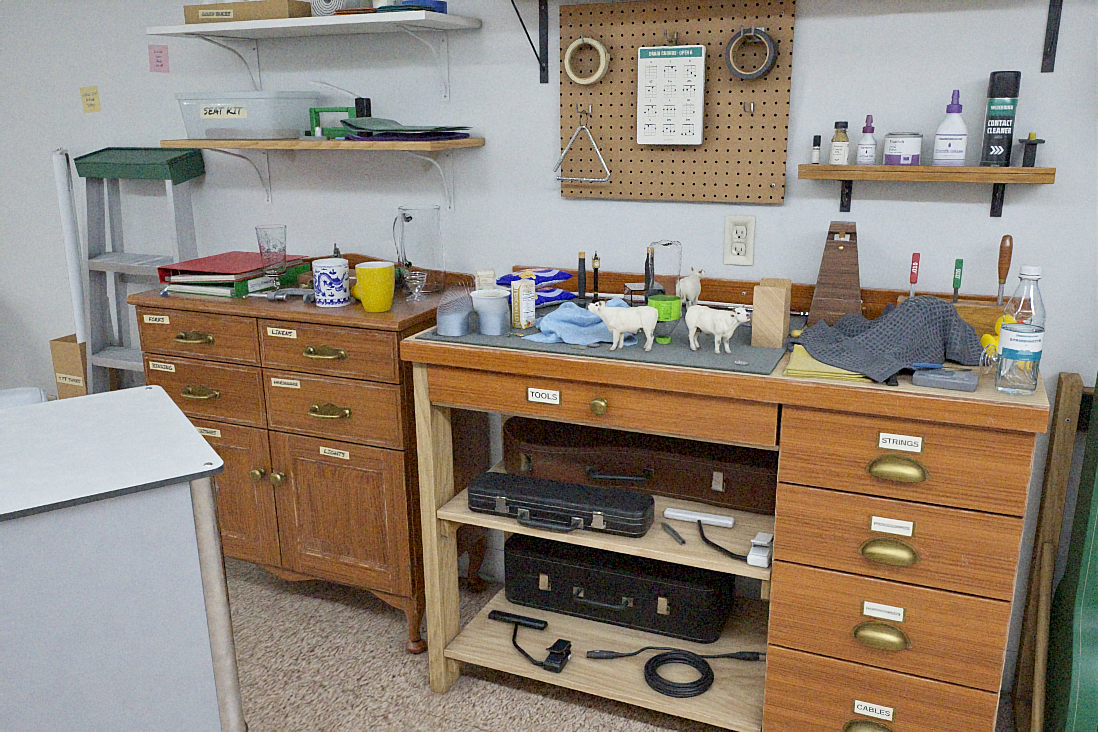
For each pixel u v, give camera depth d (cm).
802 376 161.3
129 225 287.8
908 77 189.2
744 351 176.5
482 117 229.9
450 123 233.9
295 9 226.8
